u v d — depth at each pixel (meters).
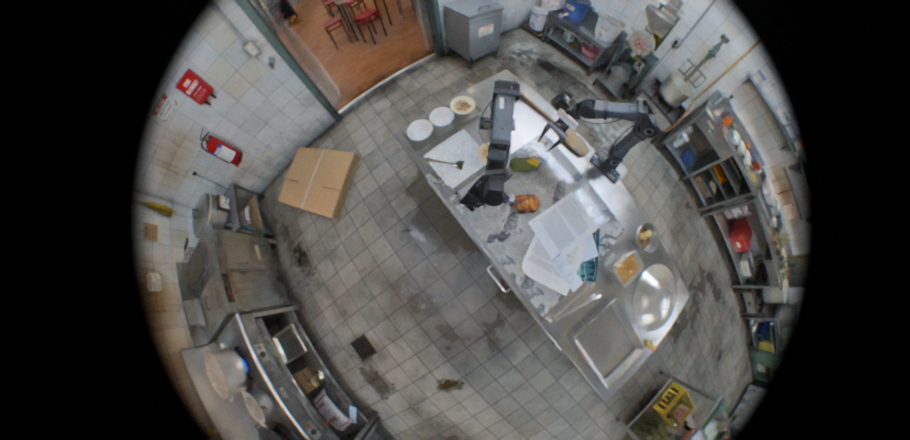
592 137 1.888
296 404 0.798
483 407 1.386
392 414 1.357
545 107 1.005
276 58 0.949
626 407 1.305
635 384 1.360
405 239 1.689
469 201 0.758
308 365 1.269
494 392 1.418
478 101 1.011
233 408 0.543
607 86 1.894
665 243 1.652
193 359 0.479
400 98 2.000
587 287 0.798
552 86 2.030
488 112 0.995
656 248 0.843
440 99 1.983
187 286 0.719
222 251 0.947
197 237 0.928
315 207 1.646
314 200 1.661
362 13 1.857
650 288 0.761
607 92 2.041
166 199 0.696
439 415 1.367
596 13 1.638
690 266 1.589
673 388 1.136
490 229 0.870
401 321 1.551
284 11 2.523
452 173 0.921
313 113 1.658
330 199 1.656
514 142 0.957
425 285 1.613
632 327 0.730
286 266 1.634
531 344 1.505
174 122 0.503
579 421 1.311
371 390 1.407
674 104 1.424
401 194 1.769
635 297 0.790
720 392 1.143
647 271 0.812
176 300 0.571
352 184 1.797
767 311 1.102
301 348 1.299
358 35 2.365
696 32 0.856
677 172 1.822
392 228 1.709
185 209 0.933
